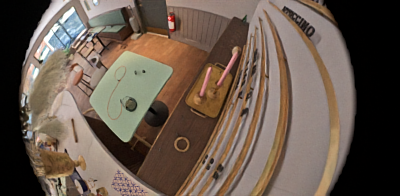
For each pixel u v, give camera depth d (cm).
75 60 233.5
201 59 201.7
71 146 40.6
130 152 108.8
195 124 54.5
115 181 38.2
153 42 222.7
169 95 173.3
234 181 15.1
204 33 170.1
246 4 77.5
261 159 12.3
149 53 208.4
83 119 51.0
